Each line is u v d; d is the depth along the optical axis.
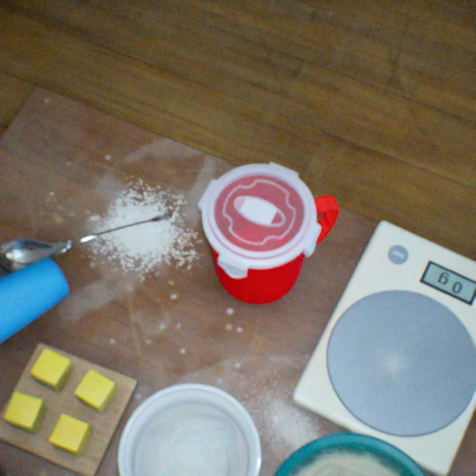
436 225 2.089
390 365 0.915
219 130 2.208
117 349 0.957
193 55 2.310
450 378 0.909
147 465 0.856
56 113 1.092
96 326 0.969
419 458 0.882
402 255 0.975
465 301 0.954
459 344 0.925
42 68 2.293
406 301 0.946
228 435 0.868
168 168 1.057
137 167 1.058
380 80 2.272
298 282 0.991
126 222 1.025
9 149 1.069
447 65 2.292
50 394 0.924
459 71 2.283
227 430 0.870
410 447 0.886
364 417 0.891
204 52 2.314
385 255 0.979
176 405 0.880
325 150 2.181
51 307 0.954
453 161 2.165
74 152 1.067
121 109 2.236
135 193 1.042
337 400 0.907
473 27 2.346
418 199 2.119
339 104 2.240
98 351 0.957
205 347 0.958
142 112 2.232
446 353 0.920
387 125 2.212
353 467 0.857
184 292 0.986
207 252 1.008
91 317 0.974
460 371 0.912
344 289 0.987
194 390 0.867
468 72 2.282
